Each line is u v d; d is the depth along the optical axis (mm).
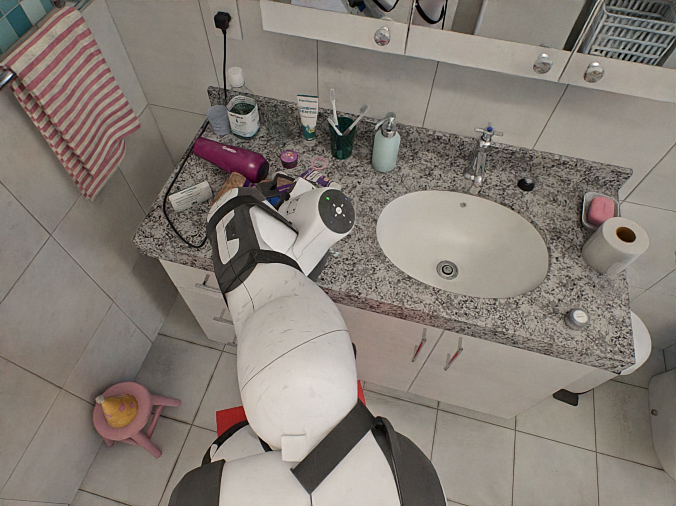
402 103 1180
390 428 348
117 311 1534
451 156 1262
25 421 1221
